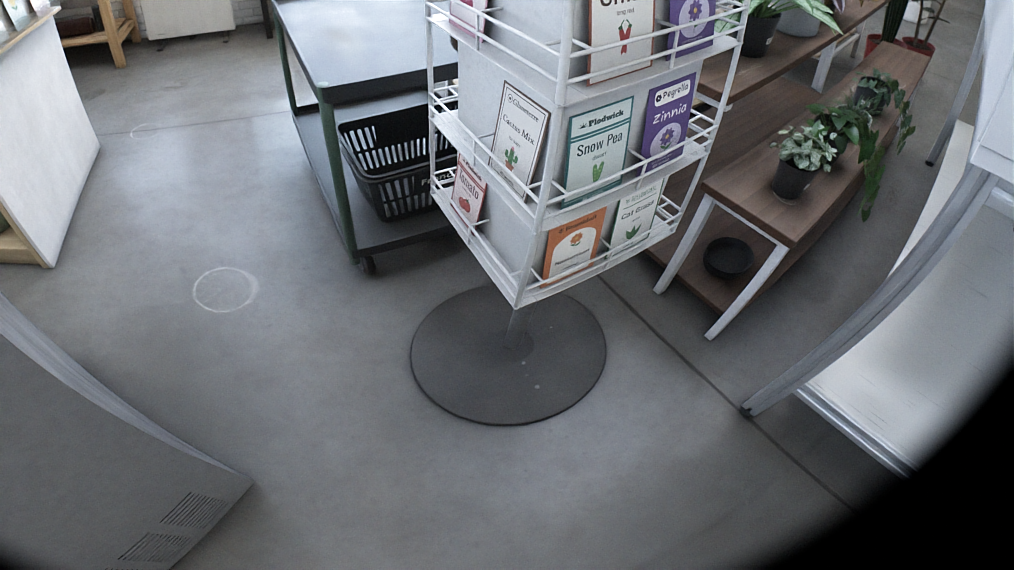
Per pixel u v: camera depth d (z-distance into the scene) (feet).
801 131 2.479
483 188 1.734
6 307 1.231
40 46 4.231
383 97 5.747
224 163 5.102
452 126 1.901
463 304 2.857
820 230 2.363
